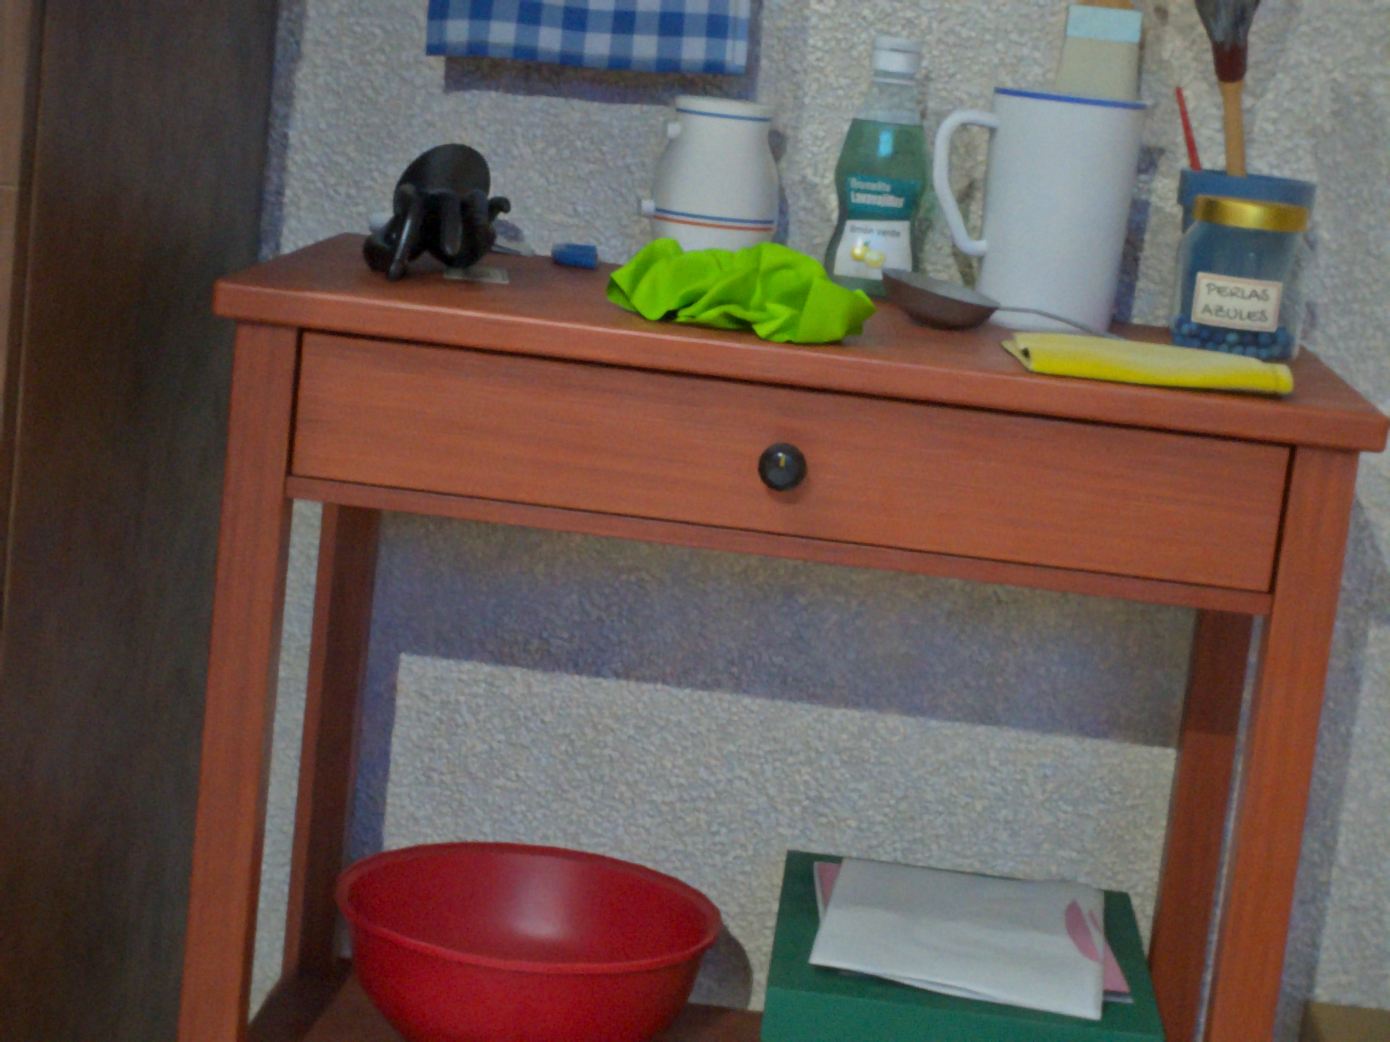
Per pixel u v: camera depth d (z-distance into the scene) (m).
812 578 2.097
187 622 1.983
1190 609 2.081
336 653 2.068
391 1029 2.002
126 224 1.700
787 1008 1.775
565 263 1.987
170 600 1.925
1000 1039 1.769
